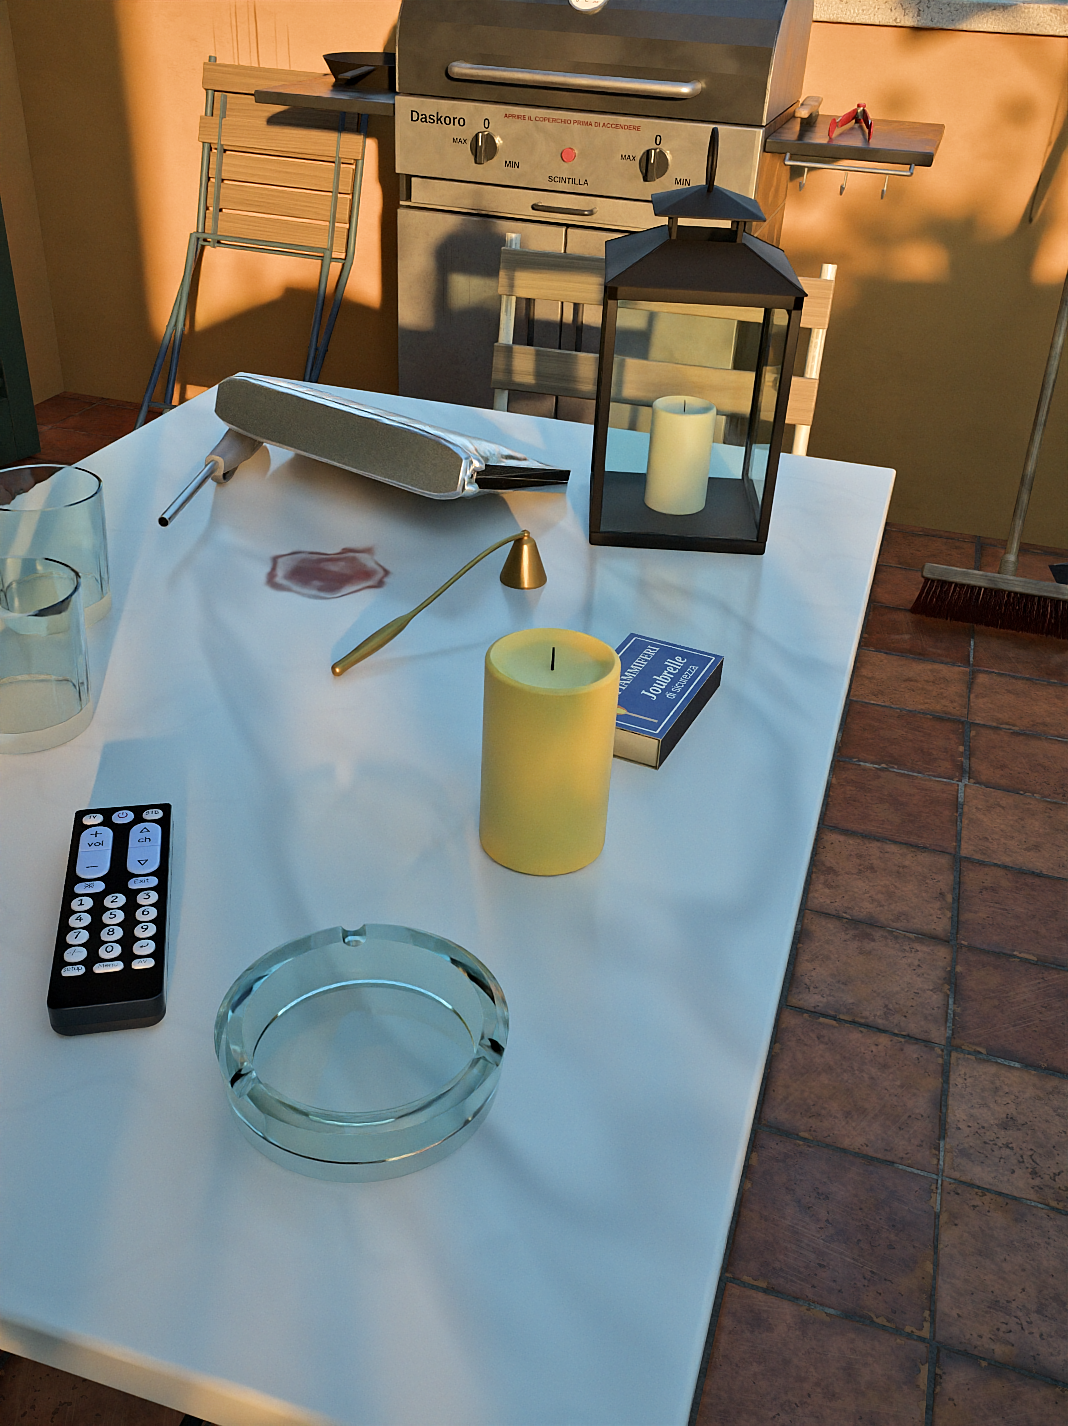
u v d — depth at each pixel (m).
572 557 1.030
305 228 3.013
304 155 2.982
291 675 0.853
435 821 0.724
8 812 0.713
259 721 0.803
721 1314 1.302
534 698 0.631
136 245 3.297
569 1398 0.448
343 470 1.164
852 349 2.899
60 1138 0.530
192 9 2.977
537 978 0.621
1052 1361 1.280
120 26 3.045
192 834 0.704
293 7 2.909
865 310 2.852
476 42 2.224
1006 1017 1.678
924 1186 1.447
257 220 3.040
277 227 3.031
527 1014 0.601
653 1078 0.571
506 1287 0.482
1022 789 2.127
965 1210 1.422
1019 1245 1.388
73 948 0.594
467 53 2.233
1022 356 2.804
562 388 1.643
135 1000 0.570
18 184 3.247
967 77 2.591
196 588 0.953
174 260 3.285
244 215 3.047
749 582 1.006
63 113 3.188
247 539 1.030
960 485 2.972
